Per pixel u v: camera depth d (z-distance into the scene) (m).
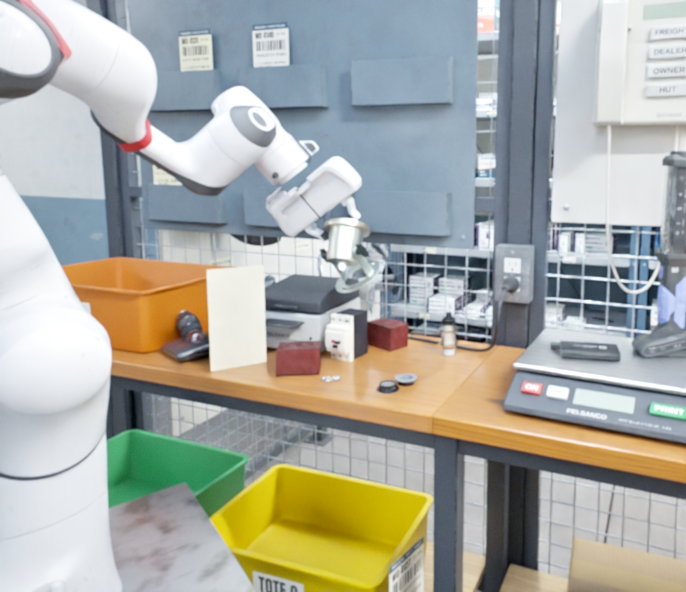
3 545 0.667
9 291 0.676
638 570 1.026
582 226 3.187
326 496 1.376
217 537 0.862
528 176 1.195
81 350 0.612
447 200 1.244
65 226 4.653
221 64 1.444
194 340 1.142
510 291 1.162
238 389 1.016
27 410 0.600
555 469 0.855
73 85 0.745
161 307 1.177
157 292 1.164
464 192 1.254
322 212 1.116
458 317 3.012
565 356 0.972
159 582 0.779
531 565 1.311
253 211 1.433
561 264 3.254
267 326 1.181
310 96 1.335
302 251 2.413
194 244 1.860
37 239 0.656
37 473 0.662
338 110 1.342
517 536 1.301
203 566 0.803
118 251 1.641
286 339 1.172
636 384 0.872
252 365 1.100
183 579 0.781
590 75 1.123
